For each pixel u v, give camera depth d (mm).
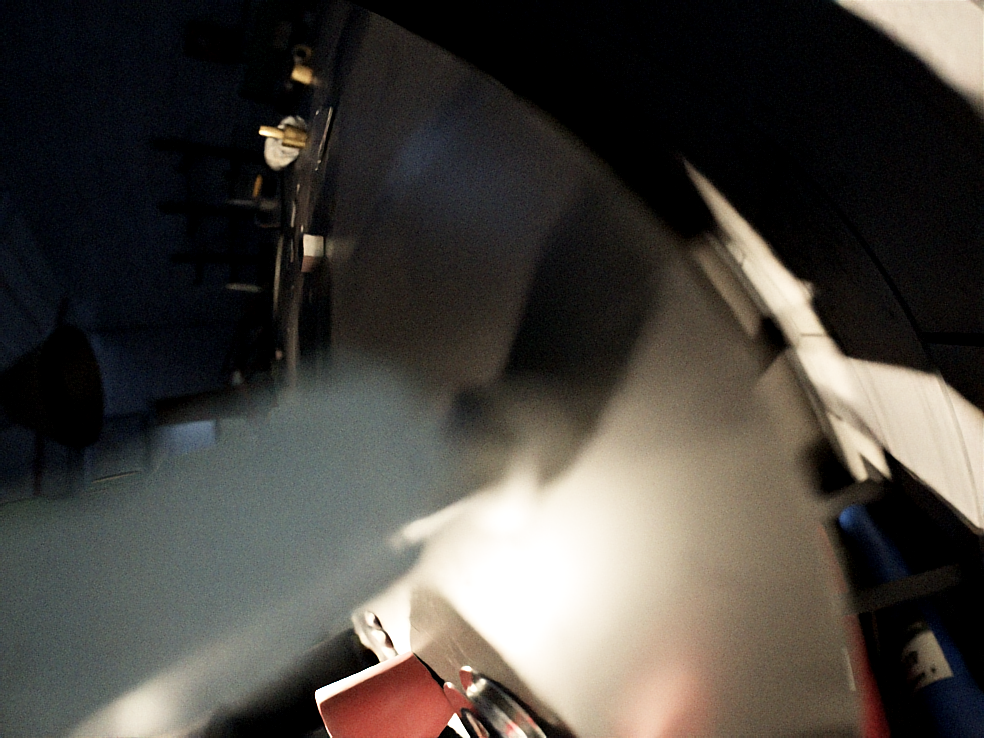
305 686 1017
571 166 51
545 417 52
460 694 98
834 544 257
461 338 83
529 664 82
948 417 83
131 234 1357
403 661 183
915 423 128
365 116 122
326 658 1187
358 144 130
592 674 61
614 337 51
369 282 127
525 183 59
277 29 442
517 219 63
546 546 69
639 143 519
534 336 64
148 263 1658
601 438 55
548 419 52
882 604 105
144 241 1485
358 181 131
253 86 555
